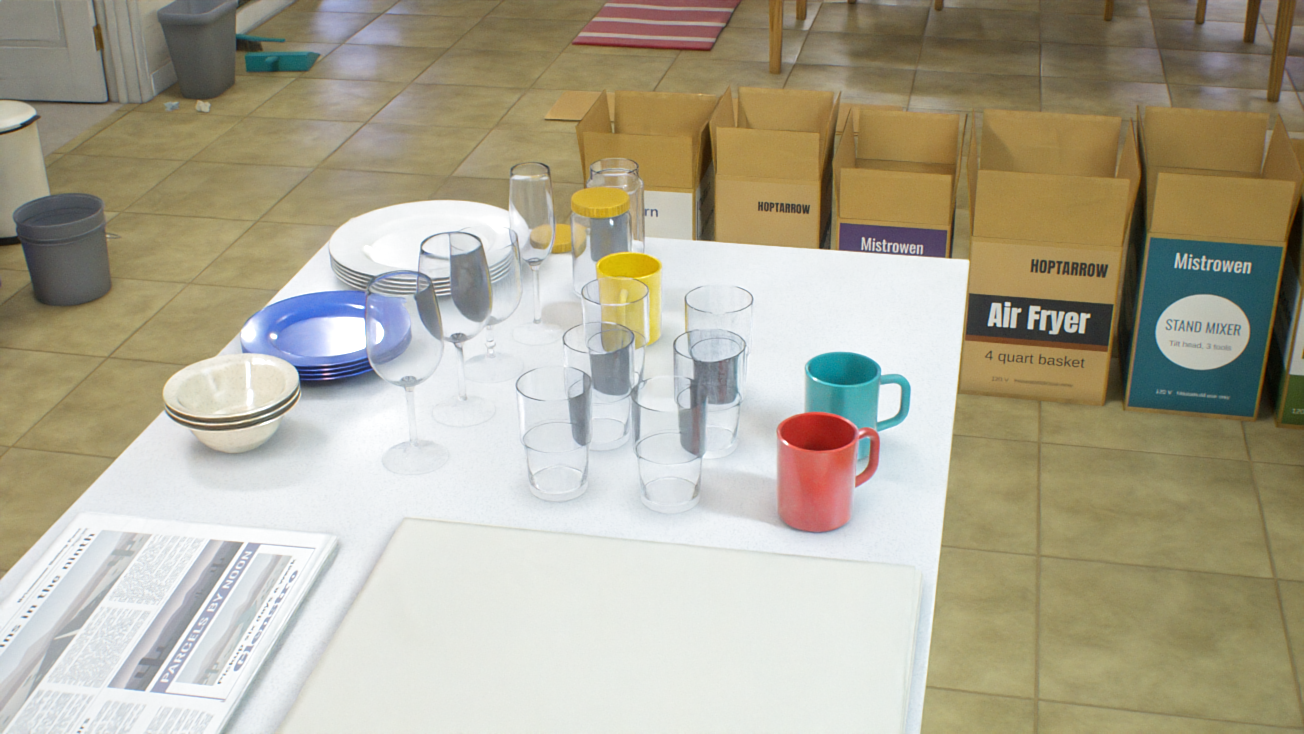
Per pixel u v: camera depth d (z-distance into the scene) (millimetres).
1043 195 3519
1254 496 3366
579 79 5995
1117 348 3981
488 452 1791
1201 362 3608
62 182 5171
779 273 2199
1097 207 3505
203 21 5715
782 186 3718
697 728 1349
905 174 3574
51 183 5166
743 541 1625
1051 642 2946
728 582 1535
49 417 3780
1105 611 3025
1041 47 6263
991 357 3732
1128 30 6459
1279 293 3716
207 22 5725
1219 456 3514
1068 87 5814
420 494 1716
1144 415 3682
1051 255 3587
